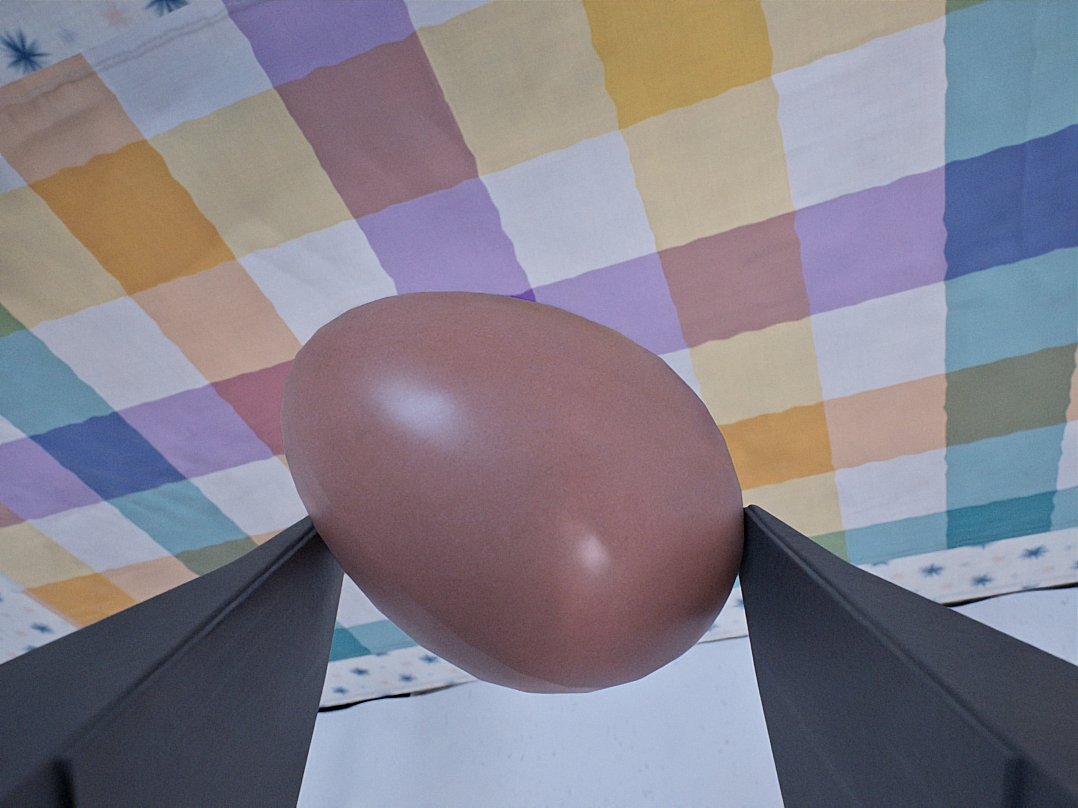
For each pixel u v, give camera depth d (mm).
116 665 75
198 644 81
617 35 338
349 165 381
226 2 330
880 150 374
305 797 754
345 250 415
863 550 603
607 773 669
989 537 590
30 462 537
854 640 87
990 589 641
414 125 366
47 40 343
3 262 422
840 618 91
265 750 98
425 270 424
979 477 542
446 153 376
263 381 482
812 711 99
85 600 659
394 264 421
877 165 380
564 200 394
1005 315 443
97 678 72
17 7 334
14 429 514
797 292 432
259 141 373
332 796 744
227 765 88
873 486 550
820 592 96
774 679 113
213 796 85
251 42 341
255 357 469
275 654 101
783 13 332
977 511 568
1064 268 421
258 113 363
